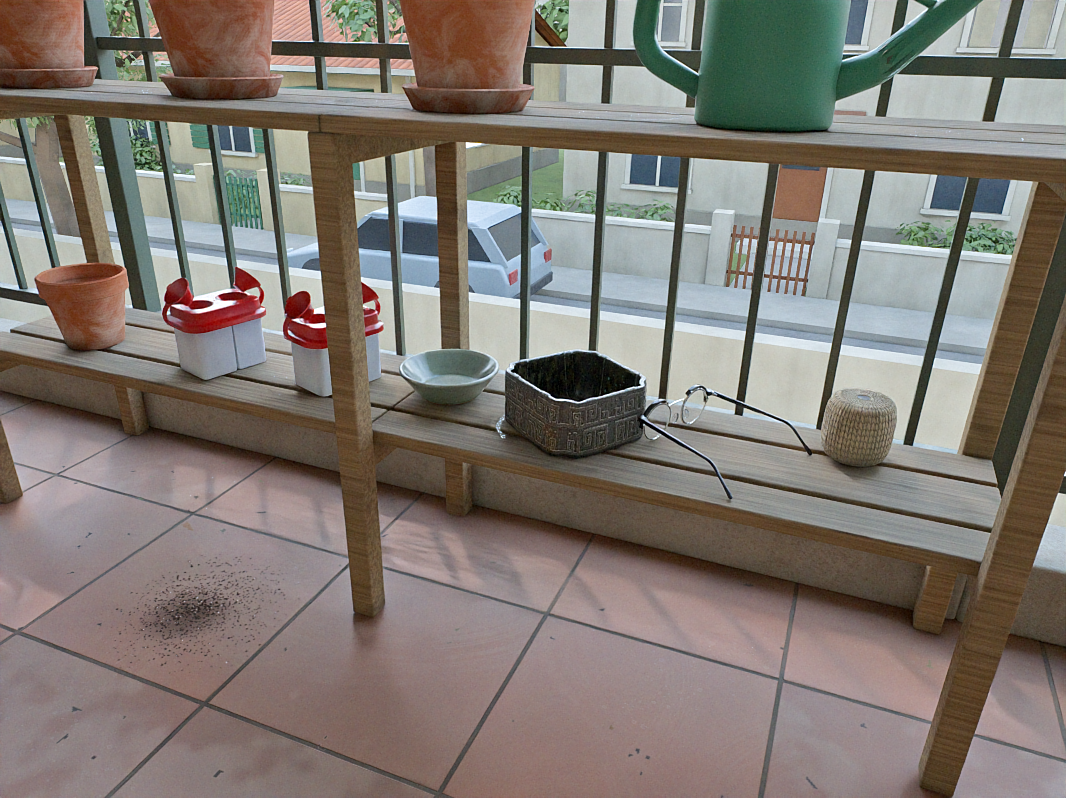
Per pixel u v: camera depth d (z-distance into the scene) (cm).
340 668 95.4
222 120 82.5
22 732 86.0
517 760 83.7
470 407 101.7
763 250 101.1
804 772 83.0
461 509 125.1
